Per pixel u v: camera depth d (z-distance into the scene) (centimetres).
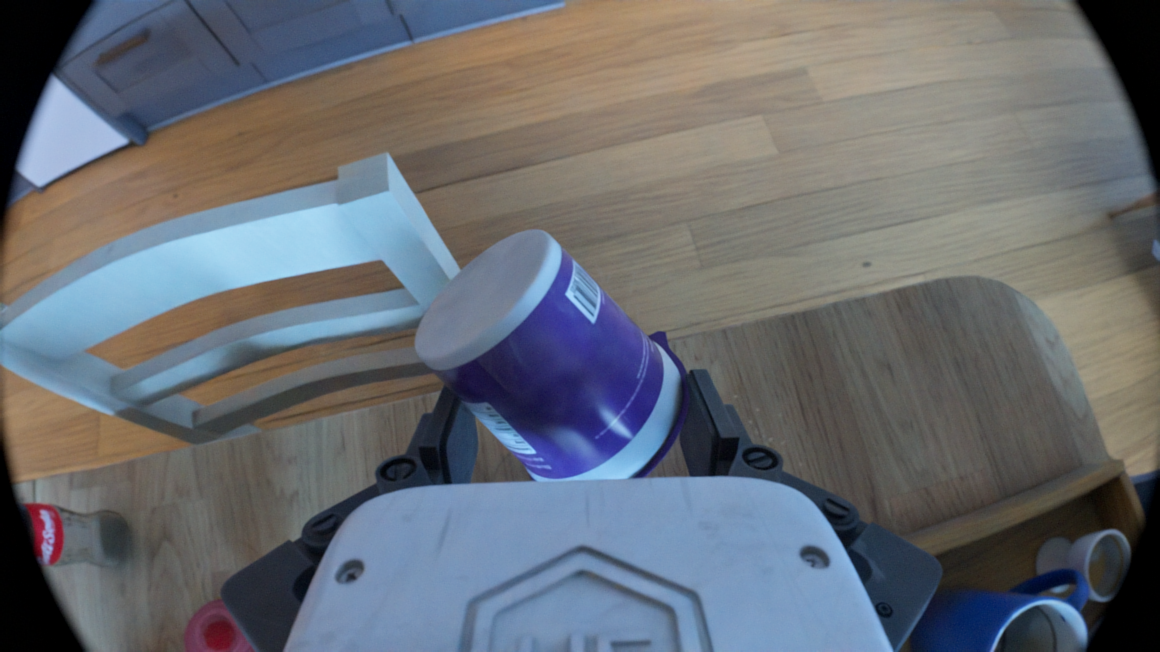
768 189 129.8
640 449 15.3
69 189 156.5
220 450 42.3
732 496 10.1
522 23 156.3
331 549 9.2
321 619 7.8
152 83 137.2
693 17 150.9
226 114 157.1
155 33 122.9
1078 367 108.2
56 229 151.3
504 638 7.5
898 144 131.0
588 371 14.0
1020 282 116.1
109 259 31.8
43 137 136.5
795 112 136.6
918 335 40.4
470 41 155.6
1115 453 101.0
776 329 41.5
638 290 124.3
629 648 7.3
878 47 142.0
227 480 41.4
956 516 35.8
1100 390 105.9
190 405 53.9
